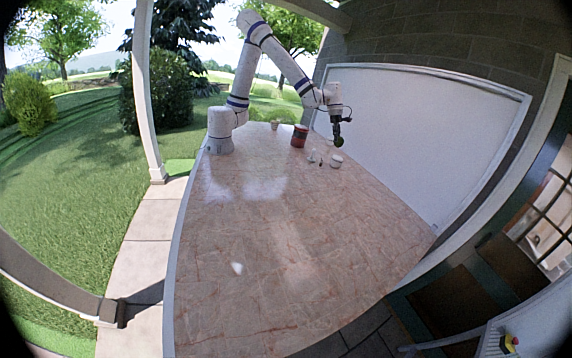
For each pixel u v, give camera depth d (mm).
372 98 1110
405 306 771
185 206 482
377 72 1022
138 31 617
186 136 2750
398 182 943
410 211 808
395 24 799
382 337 669
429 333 523
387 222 674
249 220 517
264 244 449
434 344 371
